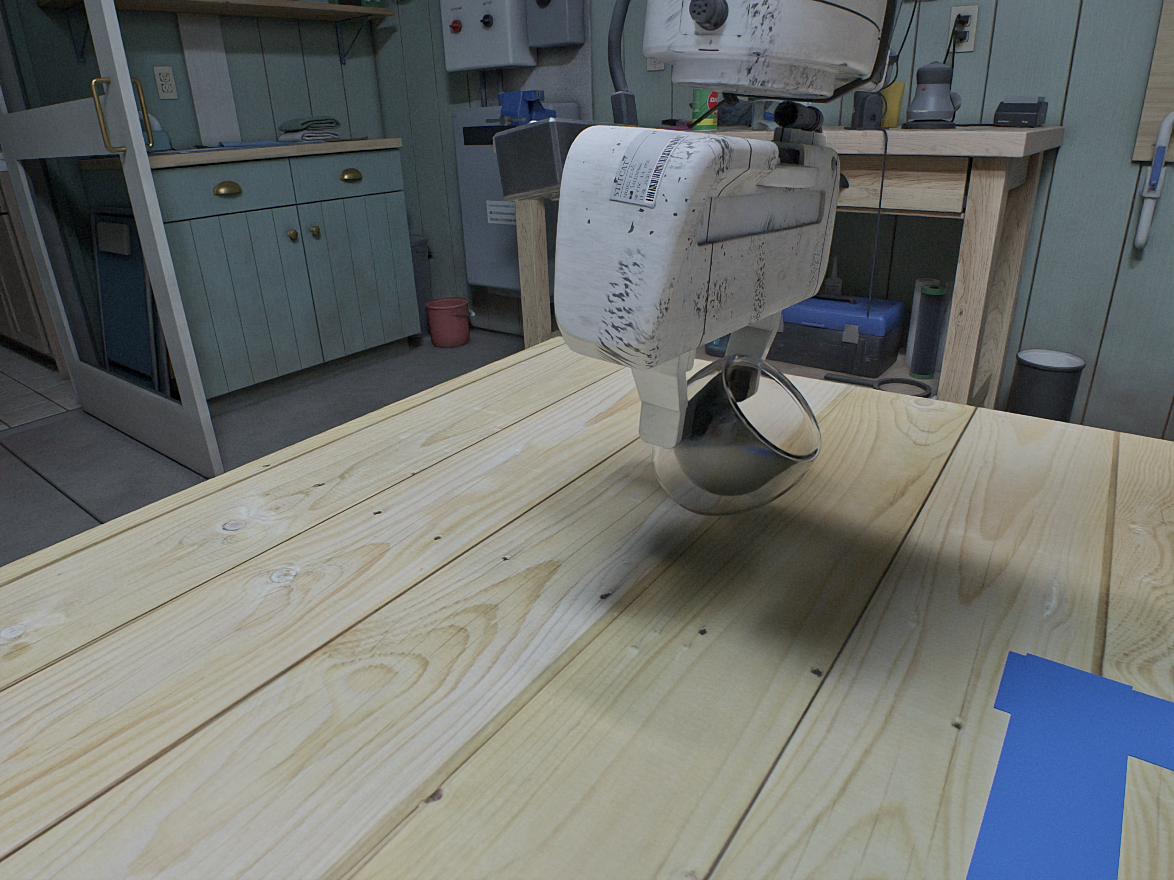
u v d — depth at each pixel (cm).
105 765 24.6
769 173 25.5
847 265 236.1
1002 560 34.2
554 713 26.5
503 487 43.0
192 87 276.1
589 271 23.3
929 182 162.2
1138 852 20.2
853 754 24.2
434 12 305.6
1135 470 41.9
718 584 33.4
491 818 22.5
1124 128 179.5
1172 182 177.1
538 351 67.6
